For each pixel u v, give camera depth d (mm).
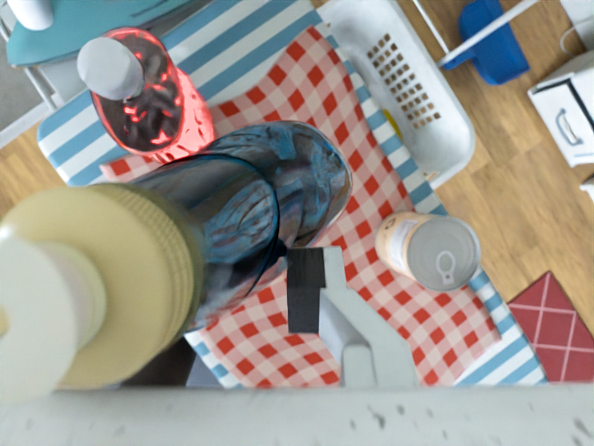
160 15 471
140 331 58
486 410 63
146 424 62
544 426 60
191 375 1375
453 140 1194
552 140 1437
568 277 1488
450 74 1383
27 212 58
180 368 1117
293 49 471
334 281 98
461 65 1384
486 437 59
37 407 65
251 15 465
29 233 57
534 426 60
